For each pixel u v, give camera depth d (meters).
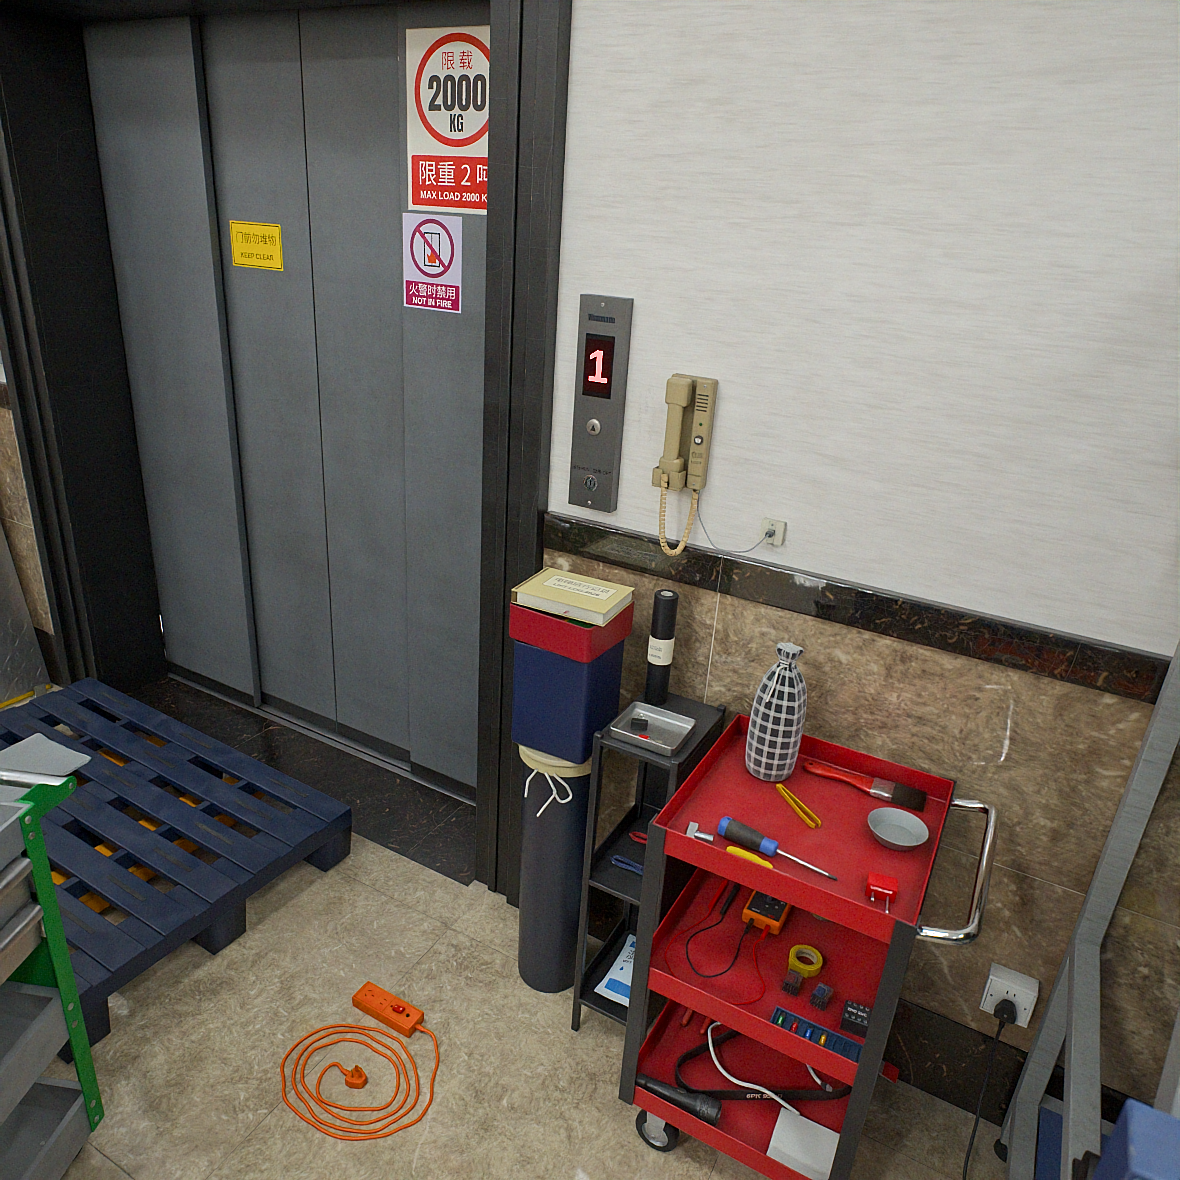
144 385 2.800
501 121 1.630
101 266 2.655
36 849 1.345
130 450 2.885
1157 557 1.349
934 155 1.327
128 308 2.722
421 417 2.291
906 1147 1.725
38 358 2.571
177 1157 1.613
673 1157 1.676
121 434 2.844
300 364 2.496
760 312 1.527
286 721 2.998
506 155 1.634
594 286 1.664
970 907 1.264
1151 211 1.221
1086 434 1.344
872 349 1.457
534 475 1.811
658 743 1.624
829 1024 1.460
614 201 1.593
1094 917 1.476
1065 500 1.386
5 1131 1.562
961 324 1.380
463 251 2.073
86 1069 1.532
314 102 2.195
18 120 2.361
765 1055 1.735
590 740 1.736
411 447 2.339
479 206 2.015
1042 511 1.407
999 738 1.536
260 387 2.603
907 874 1.383
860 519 1.555
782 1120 1.599
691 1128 1.566
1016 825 1.569
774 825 1.477
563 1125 1.721
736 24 1.403
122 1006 1.906
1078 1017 1.346
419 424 2.301
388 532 2.532
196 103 2.331
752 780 1.596
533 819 1.837
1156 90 1.178
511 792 2.134
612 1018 1.852
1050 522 1.407
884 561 1.557
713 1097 1.635
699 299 1.573
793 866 1.383
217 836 2.193
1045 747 1.502
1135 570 1.369
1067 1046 1.325
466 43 1.906
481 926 2.193
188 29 2.267
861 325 1.453
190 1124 1.672
